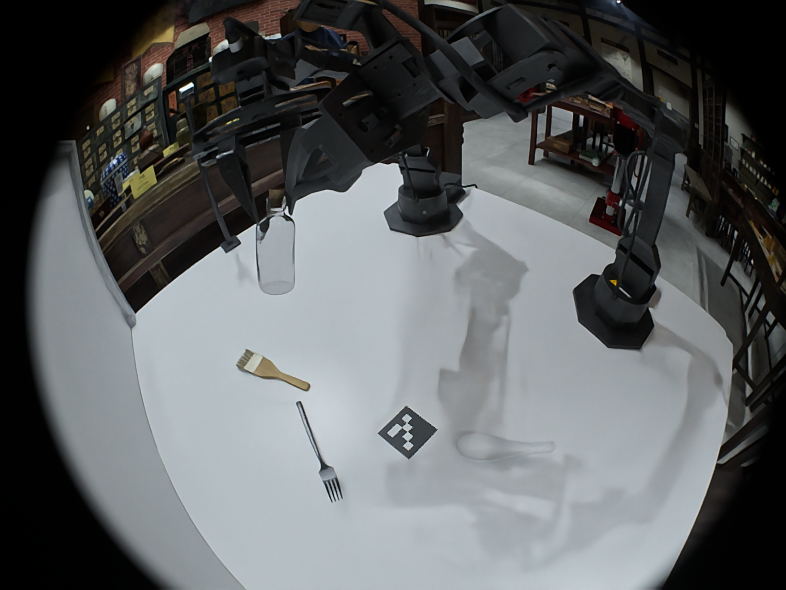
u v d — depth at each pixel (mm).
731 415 699
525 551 277
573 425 410
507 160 2923
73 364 176
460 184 911
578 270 658
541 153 3125
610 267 538
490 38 143
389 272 690
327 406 472
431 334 564
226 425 441
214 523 296
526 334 546
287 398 483
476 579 254
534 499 337
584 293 593
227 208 893
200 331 599
